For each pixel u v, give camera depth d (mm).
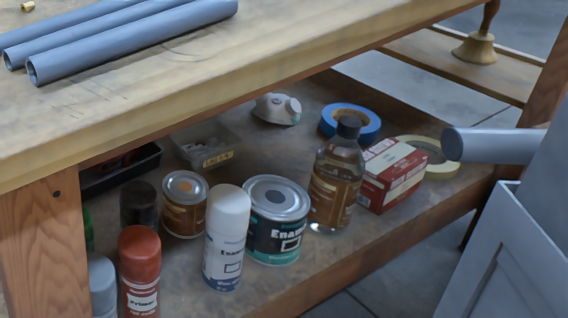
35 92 416
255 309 809
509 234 322
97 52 427
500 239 331
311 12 476
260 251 863
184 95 398
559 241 289
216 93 413
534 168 307
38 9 567
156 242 712
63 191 448
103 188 1059
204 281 857
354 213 943
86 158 383
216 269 815
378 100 1223
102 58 432
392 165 918
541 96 877
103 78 422
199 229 936
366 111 1140
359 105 1216
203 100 410
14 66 444
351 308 1001
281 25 461
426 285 1022
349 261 883
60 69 417
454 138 381
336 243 893
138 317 761
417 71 1658
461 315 372
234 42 446
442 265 1055
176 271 885
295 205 833
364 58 1764
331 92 1275
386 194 900
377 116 1121
